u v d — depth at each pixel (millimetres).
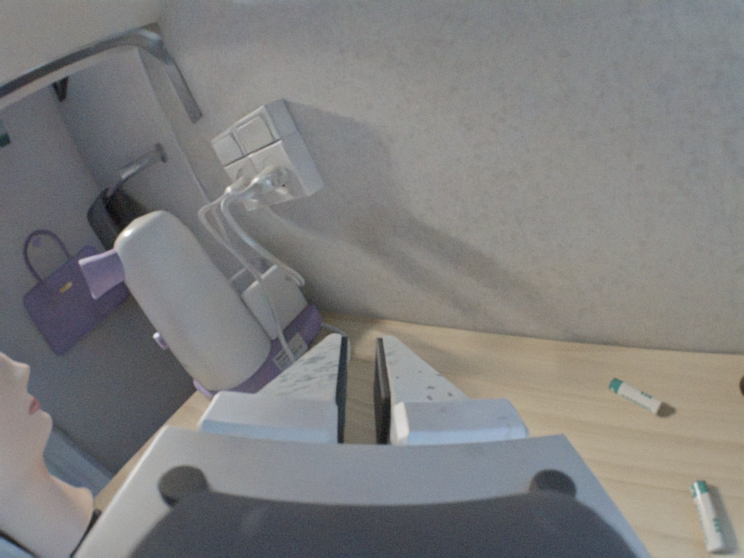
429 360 321
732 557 81
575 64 149
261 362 370
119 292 867
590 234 206
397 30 194
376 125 253
